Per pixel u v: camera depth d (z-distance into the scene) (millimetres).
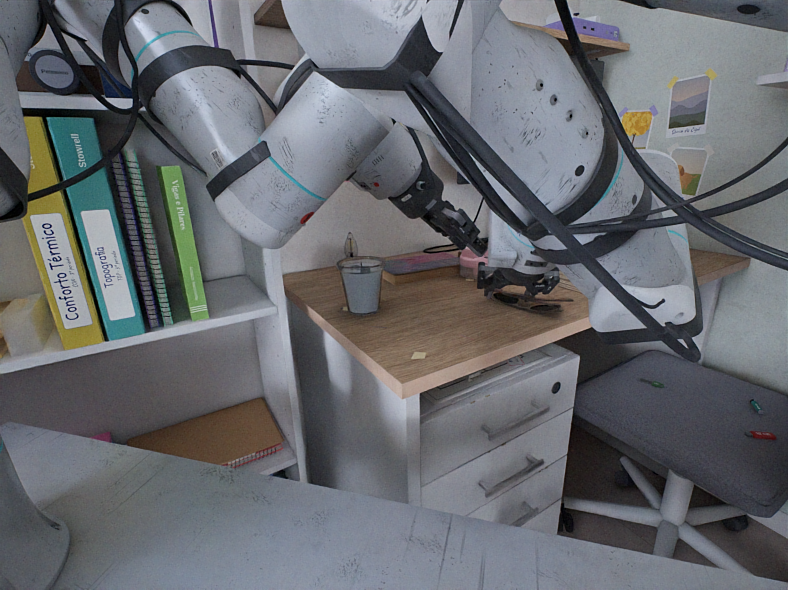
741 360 1119
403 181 550
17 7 316
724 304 1128
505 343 620
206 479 454
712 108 1067
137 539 384
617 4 1215
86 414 850
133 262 825
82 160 545
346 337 657
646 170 283
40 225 540
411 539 377
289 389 797
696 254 1096
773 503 675
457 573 345
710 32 1041
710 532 1126
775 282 1025
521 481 831
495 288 733
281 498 426
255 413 966
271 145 426
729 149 1053
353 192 1062
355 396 757
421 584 337
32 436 533
